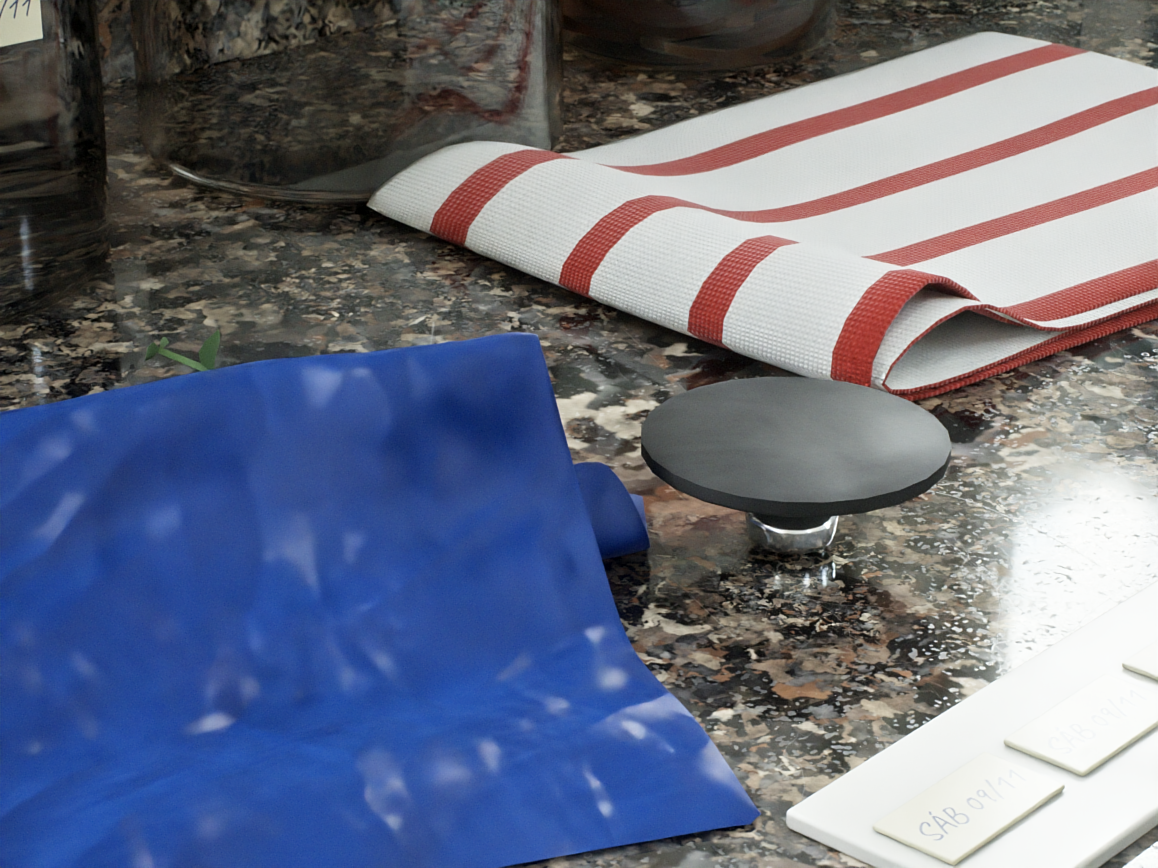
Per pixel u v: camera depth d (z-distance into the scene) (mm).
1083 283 775
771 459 621
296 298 779
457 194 815
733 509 661
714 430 635
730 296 738
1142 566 637
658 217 778
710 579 629
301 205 848
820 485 609
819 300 721
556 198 796
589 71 973
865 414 644
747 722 572
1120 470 683
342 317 767
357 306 775
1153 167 863
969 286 771
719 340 737
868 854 524
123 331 756
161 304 774
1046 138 891
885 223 820
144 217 836
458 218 808
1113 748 554
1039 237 806
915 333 709
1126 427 706
